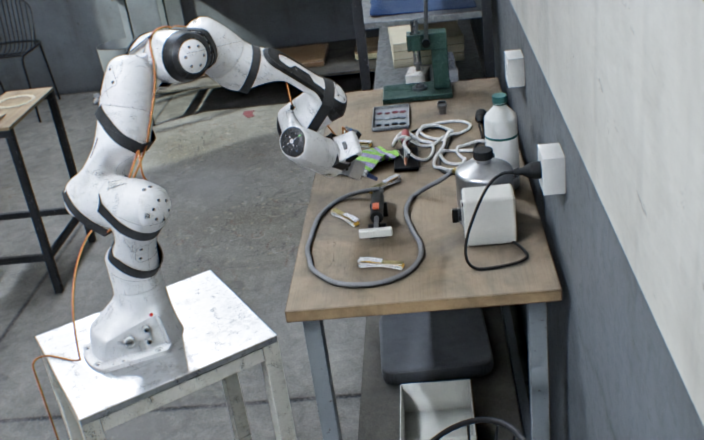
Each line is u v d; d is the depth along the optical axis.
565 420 2.185
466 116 2.848
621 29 1.185
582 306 1.744
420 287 1.949
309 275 2.054
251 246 4.096
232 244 4.136
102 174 1.831
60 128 4.057
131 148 1.808
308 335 1.988
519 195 2.296
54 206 4.781
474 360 2.664
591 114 1.464
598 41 1.351
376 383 2.709
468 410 2.542
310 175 4.750
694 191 0.909
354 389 3.055
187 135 5.534
